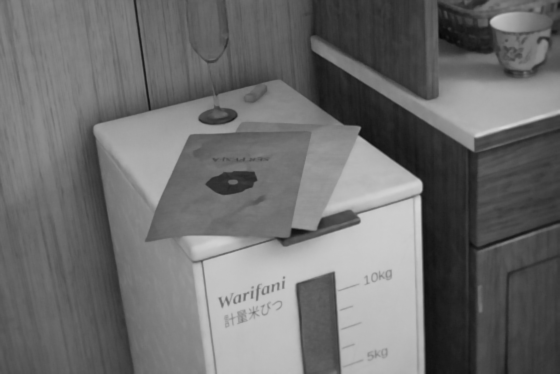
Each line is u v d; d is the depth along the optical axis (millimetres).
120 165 1452
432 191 1451
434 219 1465
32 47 1521
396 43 1446
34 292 1660
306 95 1731
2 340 1668
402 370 1414
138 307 1587
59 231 1640
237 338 1286
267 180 1344
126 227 1526
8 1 1484
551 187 1393
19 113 1548
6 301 1646
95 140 1611
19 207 1600
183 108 1595
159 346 1513
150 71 1607
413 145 1471
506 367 1478
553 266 1446
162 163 1426
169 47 1606
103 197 1650
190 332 1315
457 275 1441
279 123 1504
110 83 1588
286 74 1702
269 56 1679
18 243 1620
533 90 1404
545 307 1469
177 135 1506
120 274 1658
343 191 1302
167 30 1595
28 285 1652
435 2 1357
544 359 1506
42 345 1699
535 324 1473
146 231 1409
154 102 1628
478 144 1302
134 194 1423
